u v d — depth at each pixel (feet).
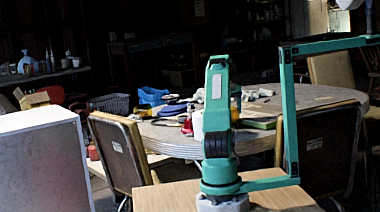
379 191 7.762
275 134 6.075
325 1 28.992
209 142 4.587
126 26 24.645
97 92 24.696
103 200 10.966
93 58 24.387
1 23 21.855
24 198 7.160
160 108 8.612
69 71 18.734
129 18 25.186
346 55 10.782
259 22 27.735
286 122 4.543
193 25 26.902
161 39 23.753
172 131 6.893
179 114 7.927
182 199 5.210
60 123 7.277
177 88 24.619
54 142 7.270
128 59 22.923
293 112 4.516
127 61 22.907
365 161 9.421
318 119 5.825
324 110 5.723
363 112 7.015
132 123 6.460
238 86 6.530
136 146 6.524
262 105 7.344
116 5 24.424
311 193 6.233
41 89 13.065
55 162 7.313
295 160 4.608
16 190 7.091
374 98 11.236
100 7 24.288
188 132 6.598
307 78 22.810
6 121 7.699
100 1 24.254
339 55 10.710
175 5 26.564
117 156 7.175
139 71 25.822
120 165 7.209
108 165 7.607
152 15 25.874
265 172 5.664
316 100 7.590
